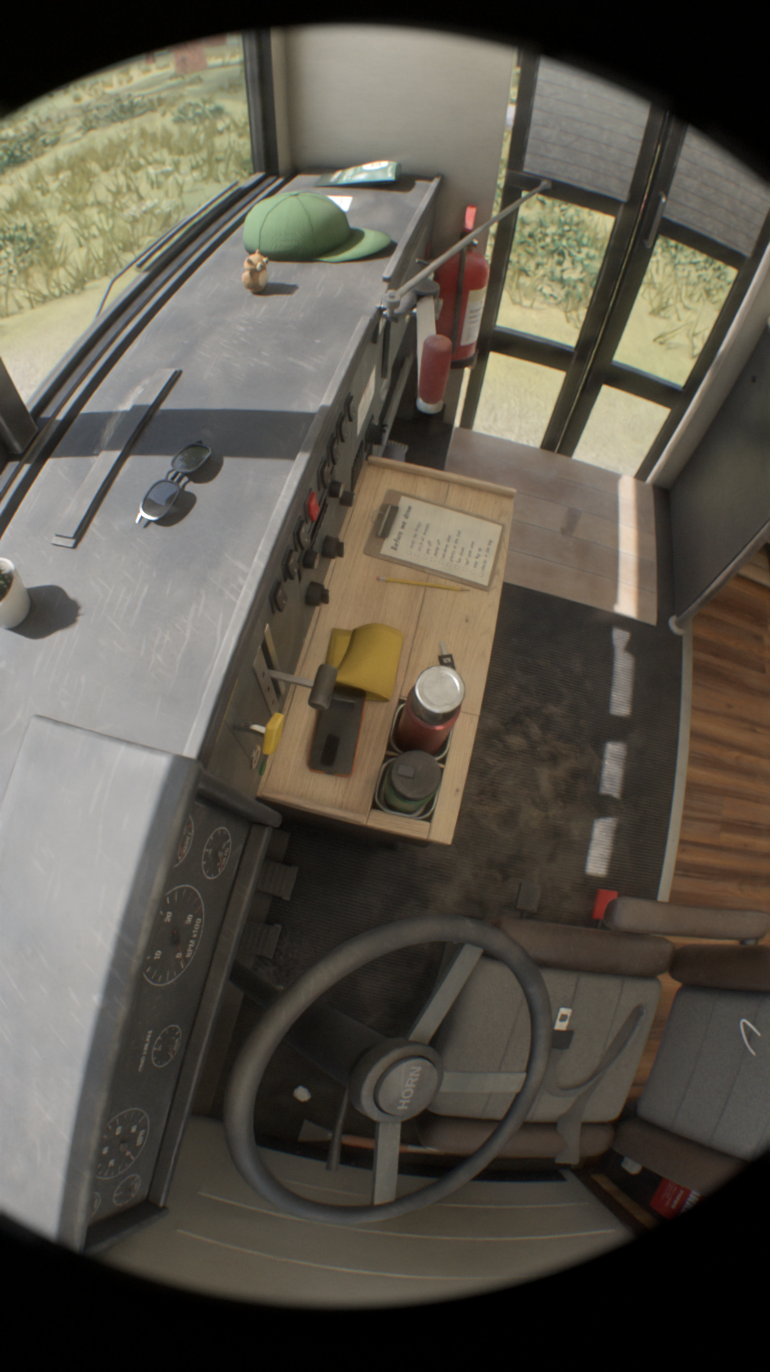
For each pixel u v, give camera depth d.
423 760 0.859
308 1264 0.555
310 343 0.767
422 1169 1.063
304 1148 1.102
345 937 1.370
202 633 0.592
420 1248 0.650
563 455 1.976
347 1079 0.580
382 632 1.009
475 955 0.634
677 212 0.931
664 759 1.527
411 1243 0.670
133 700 0.566
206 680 0.574
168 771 0.449
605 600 1.719
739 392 1.314
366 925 1.381
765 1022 0.602
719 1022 0.709
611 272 1.216
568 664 1.640
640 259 1.133
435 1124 0.792
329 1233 0.685
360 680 0.979
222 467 0.675
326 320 0.791
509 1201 0.870
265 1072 1.225
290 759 0.976
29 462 0.706
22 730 0.553
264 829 0.638
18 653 0.586
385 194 1.020
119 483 0.670
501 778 1.520
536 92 0.749
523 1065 0.837
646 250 1.096
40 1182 0.300
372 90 0.853
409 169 1.084
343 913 1.393
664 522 1.842
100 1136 0.327
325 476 0.789
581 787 1.505
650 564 1.773
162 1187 0.455
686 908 0.711
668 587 1.741
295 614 0.876
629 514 1.849
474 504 1.168
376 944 0.557
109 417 0.718
